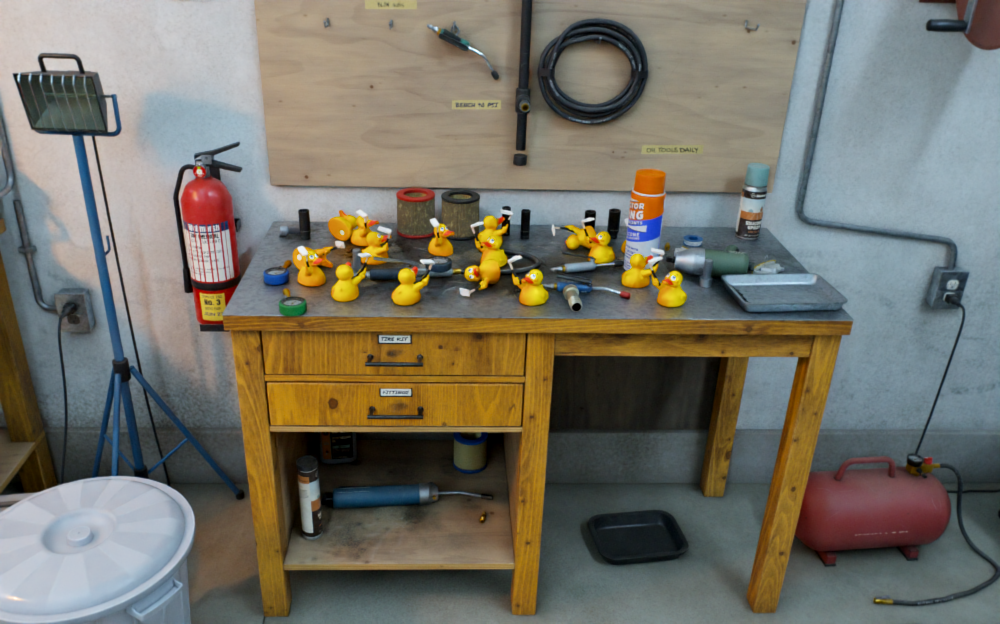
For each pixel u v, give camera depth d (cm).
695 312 193.4
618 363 265.8
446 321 188.9
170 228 242.6
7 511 191.0
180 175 226.8
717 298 200.6
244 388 196.9
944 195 245.6
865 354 268.3
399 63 222.7
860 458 245.3
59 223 241.0
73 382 263.7
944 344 267.7
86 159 211.3
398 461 262.1
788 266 219.6
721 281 209.7
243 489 276.9
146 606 173.2
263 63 221.6
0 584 167.7
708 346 196.7
